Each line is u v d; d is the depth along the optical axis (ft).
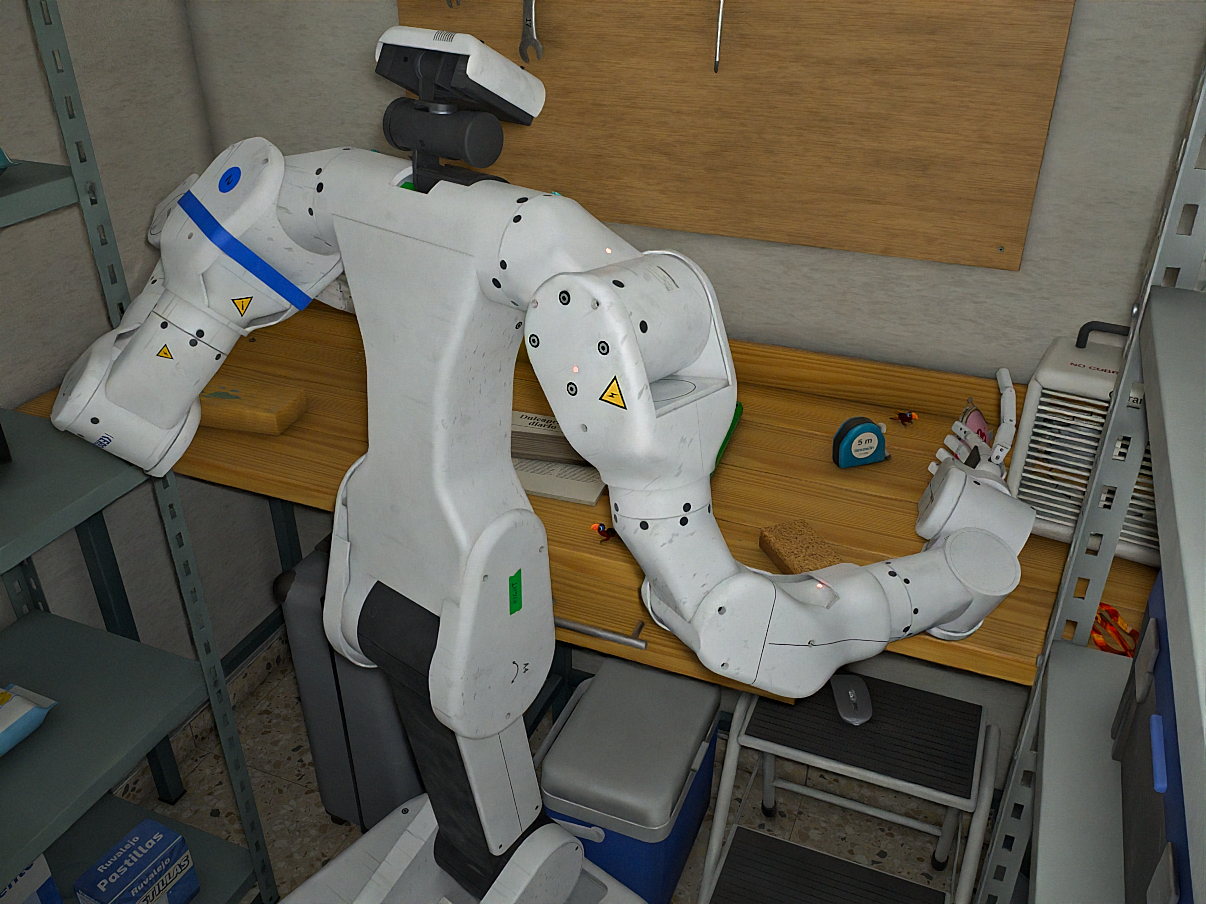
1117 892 2.435
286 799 6.836
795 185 5.008
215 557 7.112
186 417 3.588
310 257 3.464
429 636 3.458
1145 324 2.530
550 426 5.108
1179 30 4.154
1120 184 4.496
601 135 5.280
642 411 2.524
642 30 4.949
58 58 5.262
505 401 3.313
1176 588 1.605
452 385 3.090
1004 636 3.737
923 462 4.821
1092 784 2.719
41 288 5.425
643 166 5.269
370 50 5.629
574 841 4.387
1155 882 2.011
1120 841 2.561
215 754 7.190
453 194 2.889
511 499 3.379
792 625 2.866
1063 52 4.306
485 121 2.868
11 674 5.230
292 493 4.735
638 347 2.518
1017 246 4.736
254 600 7.606
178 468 4.976
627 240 5.553
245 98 6.102
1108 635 3.738
